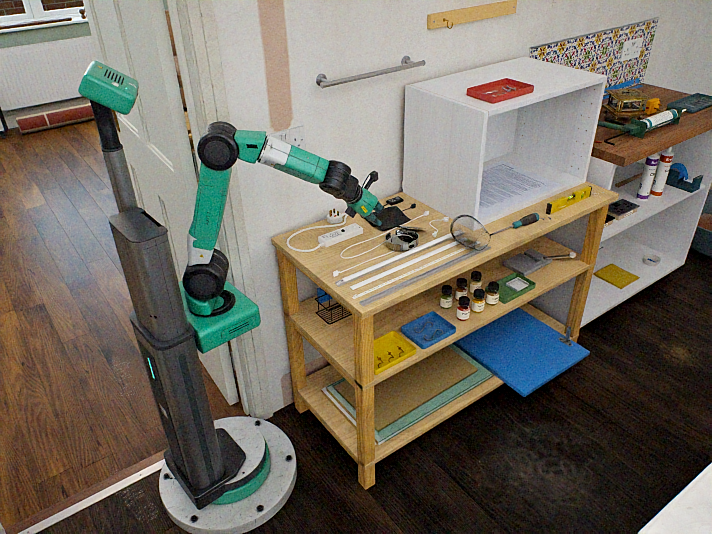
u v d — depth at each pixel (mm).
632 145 2218
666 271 2952
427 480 2069
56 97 5365
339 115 1911
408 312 2070
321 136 1906
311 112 1843
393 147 2112
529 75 2042
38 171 4475
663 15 2750
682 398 2363
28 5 5157
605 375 2483
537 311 2654
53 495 2057
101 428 2309
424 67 2034
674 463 2102
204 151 1421
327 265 1788
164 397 1688
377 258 1814
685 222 2935
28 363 2641
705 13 2960
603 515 1938
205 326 1634
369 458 1967
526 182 2201
